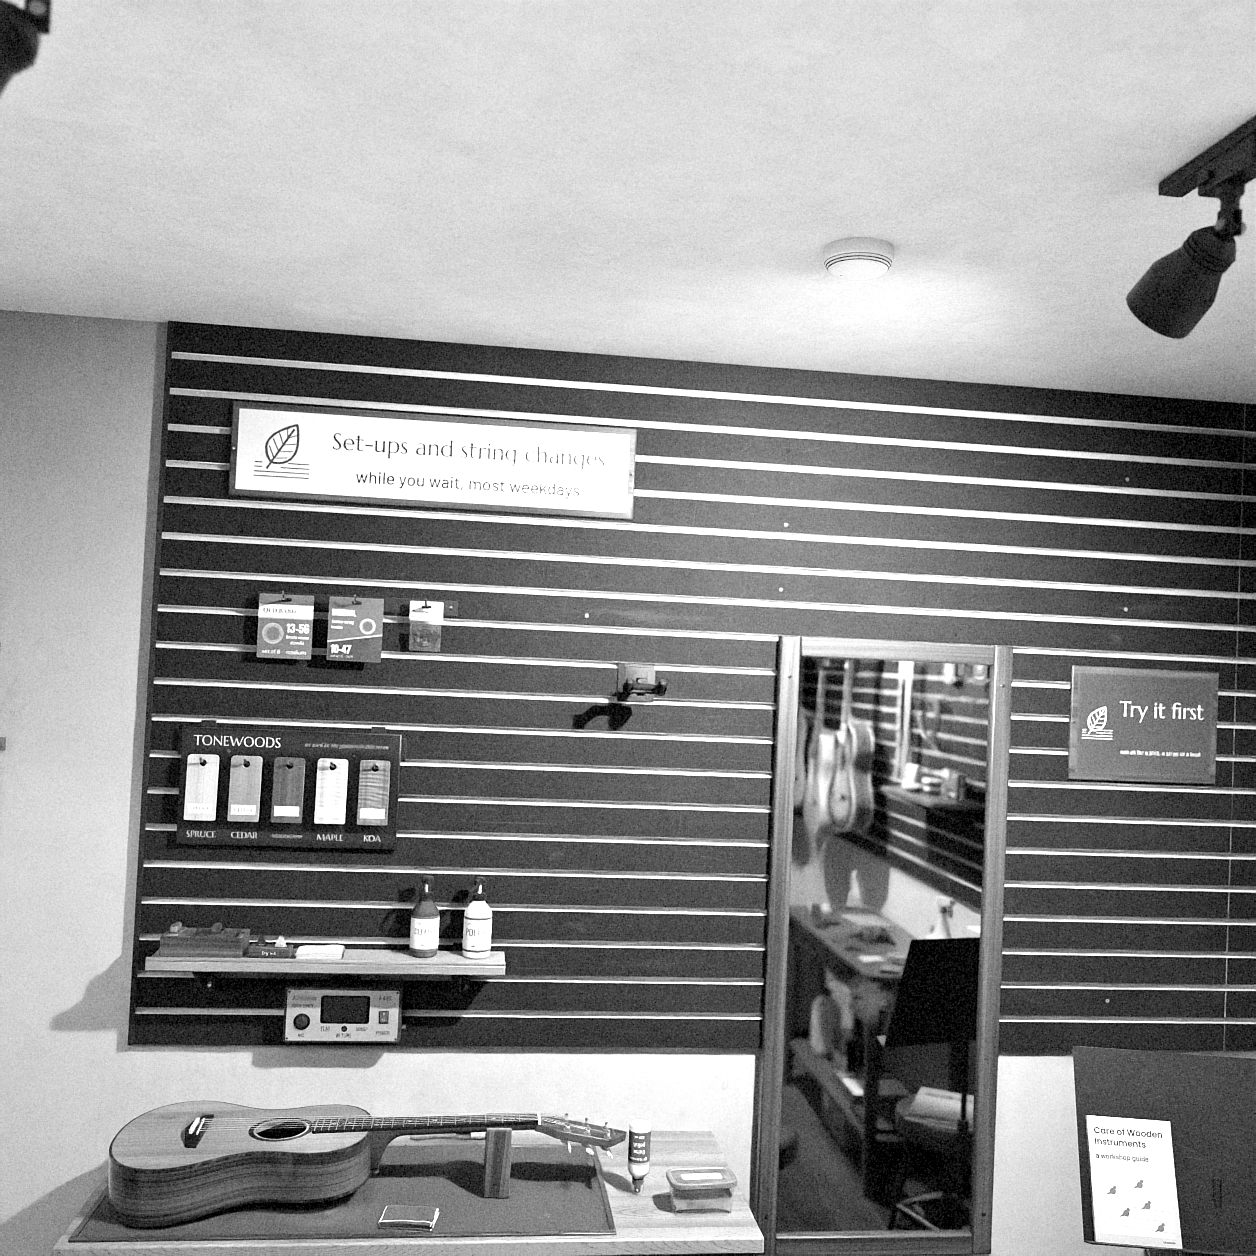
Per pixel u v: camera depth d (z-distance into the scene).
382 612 2.560
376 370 2.624
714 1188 2.260
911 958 2.717
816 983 2.689
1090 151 1.543
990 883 2.729
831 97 1.429
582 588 2.656
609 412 2.671
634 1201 2.312
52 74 1.462
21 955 2.515
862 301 2.209
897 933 2.714
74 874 2.531
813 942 2.690
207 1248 2.069
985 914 2.727
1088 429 2.810
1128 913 2.799
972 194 1.697
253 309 2.445
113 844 2.542
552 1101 2.645
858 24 1.266
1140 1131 2.231
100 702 2.544
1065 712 2.789
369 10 1.282
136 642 2.555
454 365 2.631
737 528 2.702
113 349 2.561
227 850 2.552
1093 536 2.806
